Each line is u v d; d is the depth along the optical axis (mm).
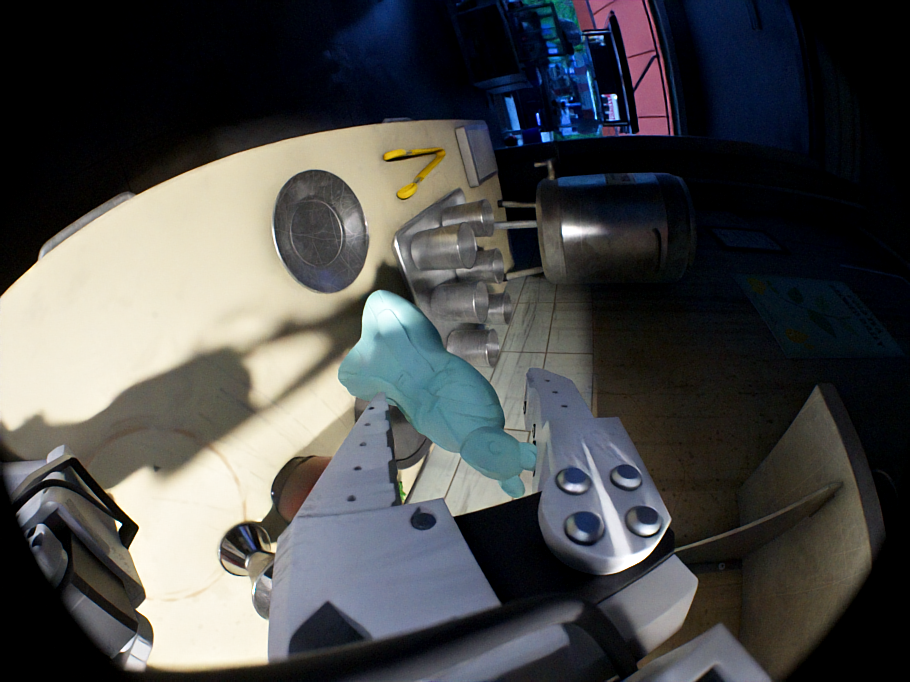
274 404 228
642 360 524
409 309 117
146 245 123
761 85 1255
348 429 312
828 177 613
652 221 501
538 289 836
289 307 243
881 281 335
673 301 635
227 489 176
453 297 449
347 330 313
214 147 709
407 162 401
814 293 461
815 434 136
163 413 138
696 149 931
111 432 100
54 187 229
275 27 732
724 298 584
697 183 1071
